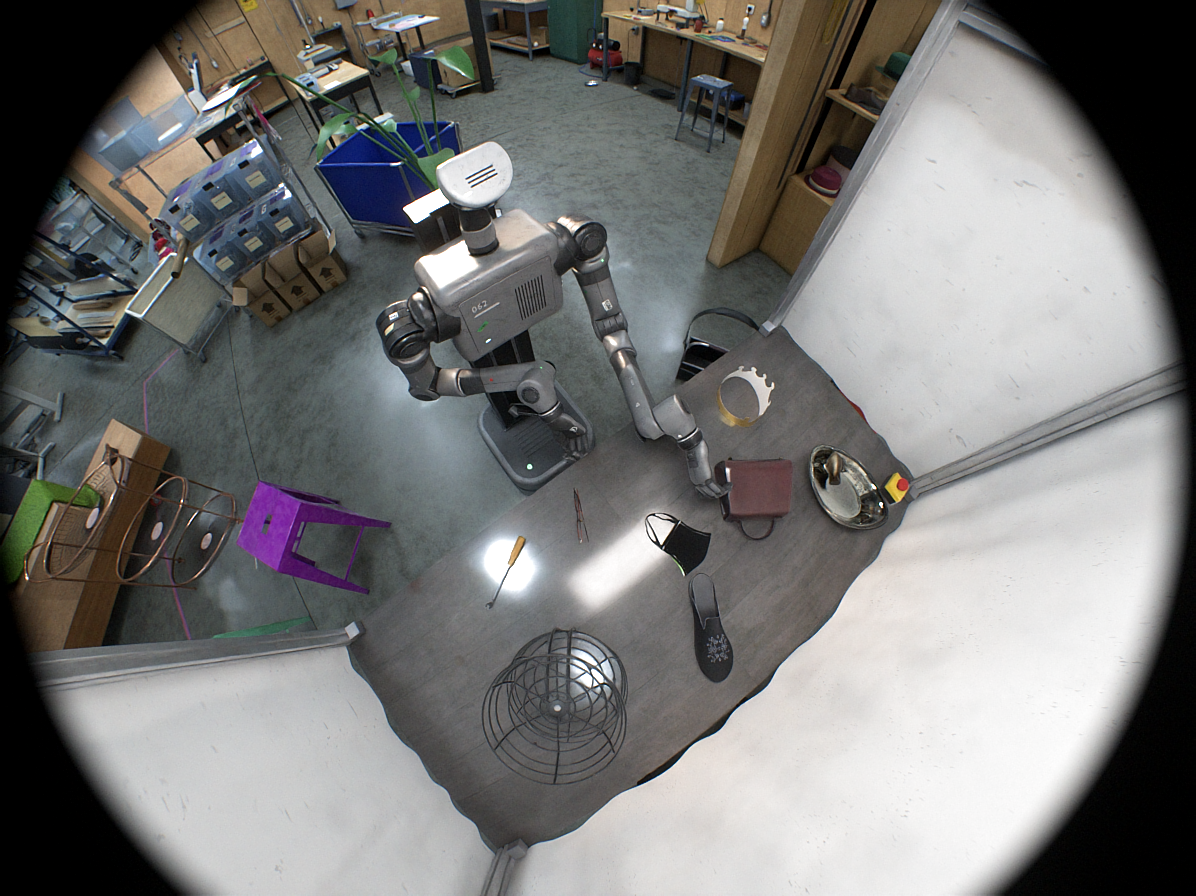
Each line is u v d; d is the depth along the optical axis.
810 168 1.841
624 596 0.942
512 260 0.682
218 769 0.326
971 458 0.757
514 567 0.967
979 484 0.709
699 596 0.912
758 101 1.240
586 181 2.643
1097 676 0.204
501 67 3.930
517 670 0.877
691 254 2.339
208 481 1.812
